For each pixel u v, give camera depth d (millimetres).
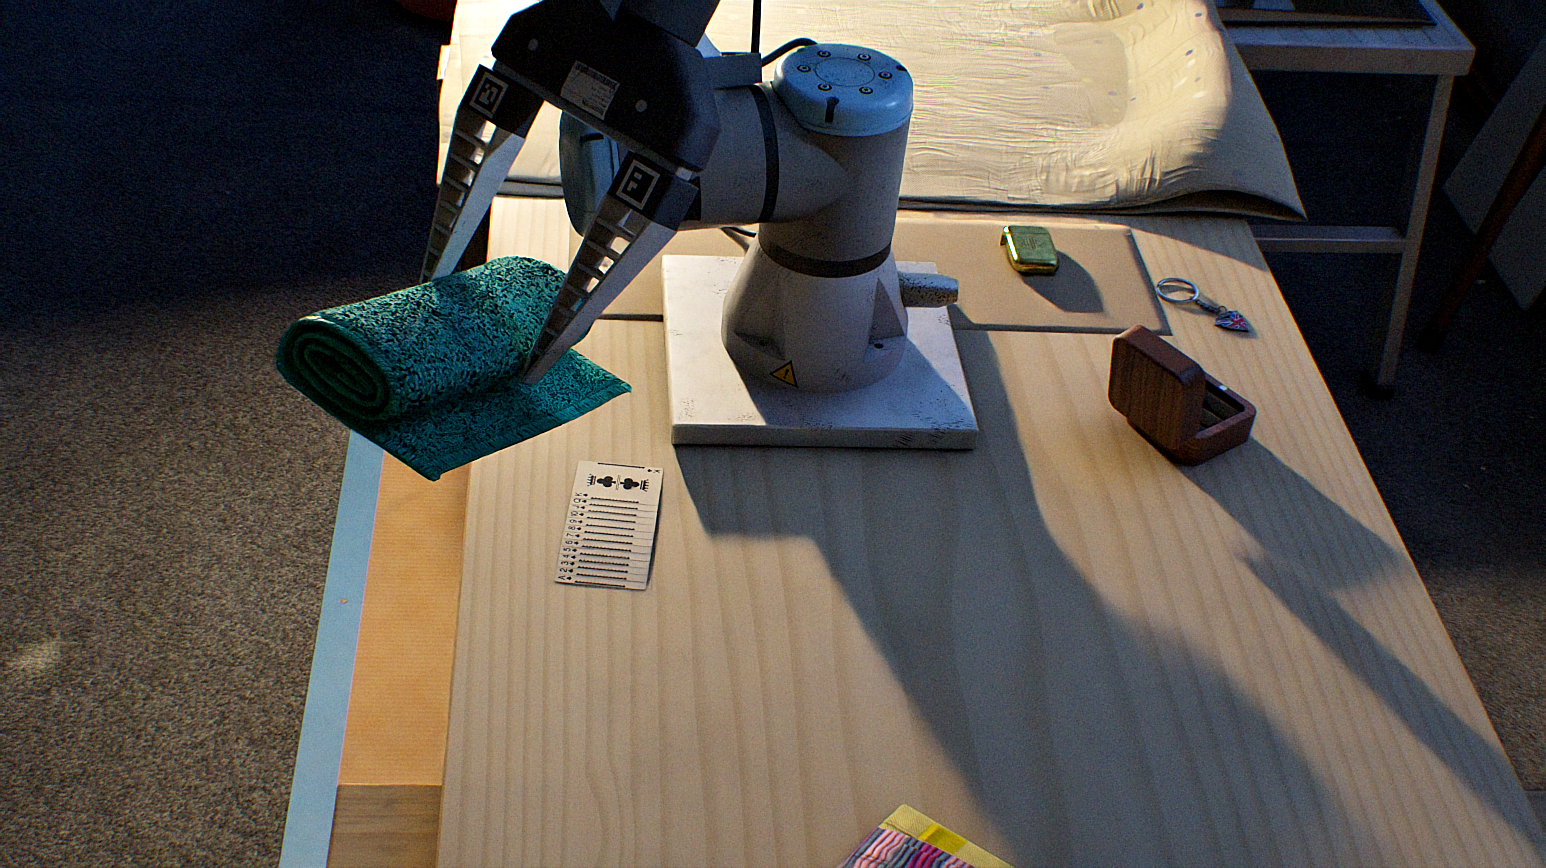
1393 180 3148
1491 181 3011
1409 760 1082
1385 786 1065
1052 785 1046
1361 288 2881
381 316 834
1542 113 2533
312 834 1924
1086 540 1210
